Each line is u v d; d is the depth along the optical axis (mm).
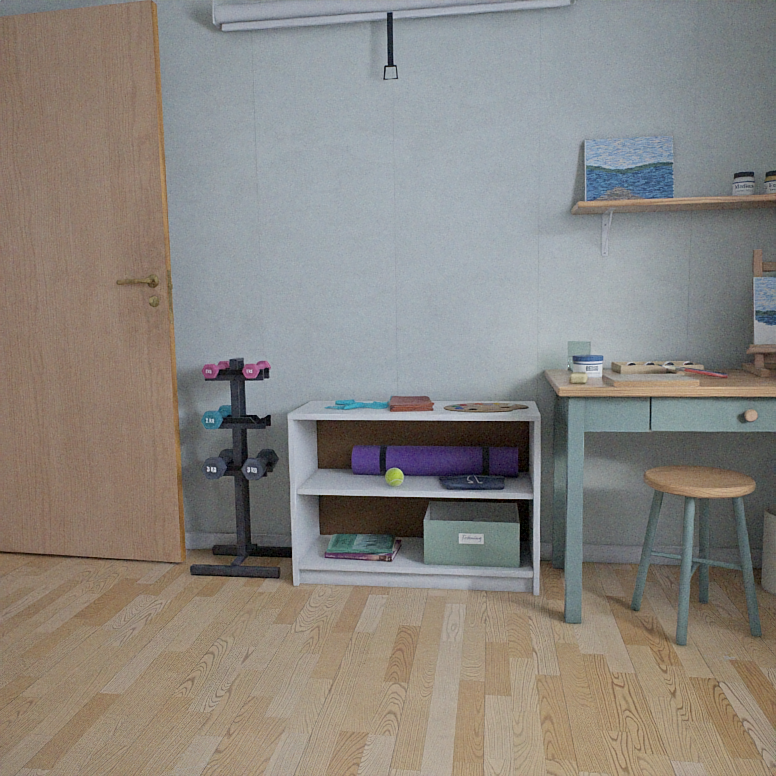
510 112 2645
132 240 2714
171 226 2878
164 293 2713
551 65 2606
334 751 1641
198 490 2999
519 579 2514
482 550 2535
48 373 2858
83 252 2762
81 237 2756
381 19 2626
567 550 2240
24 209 2793
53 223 2774
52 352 2843
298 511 2605
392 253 2767
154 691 1911
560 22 2584
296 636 2211
